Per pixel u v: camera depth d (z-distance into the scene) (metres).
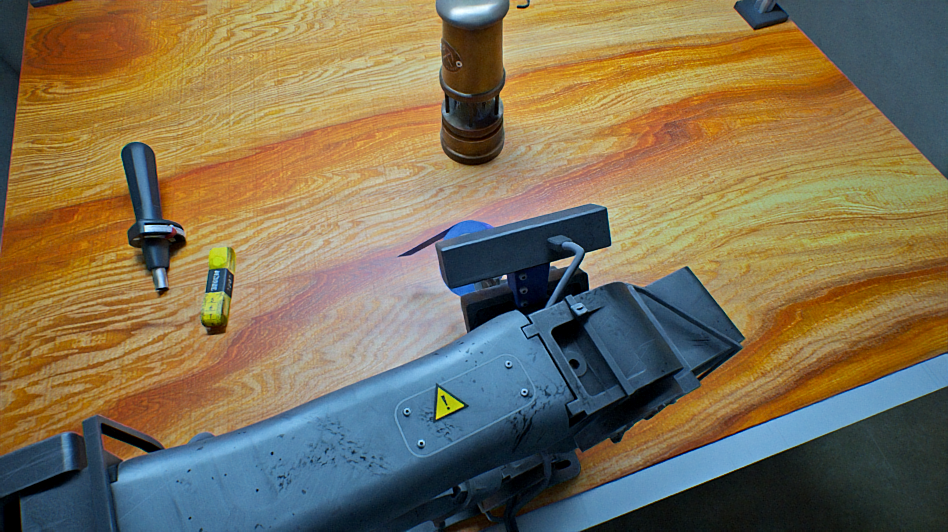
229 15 0.831
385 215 0.642
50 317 0.581
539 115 0.719
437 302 0.584
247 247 0.622
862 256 0.606
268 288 0.596
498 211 0.643
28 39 0.809
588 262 0.607
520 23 0.812
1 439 0.518
